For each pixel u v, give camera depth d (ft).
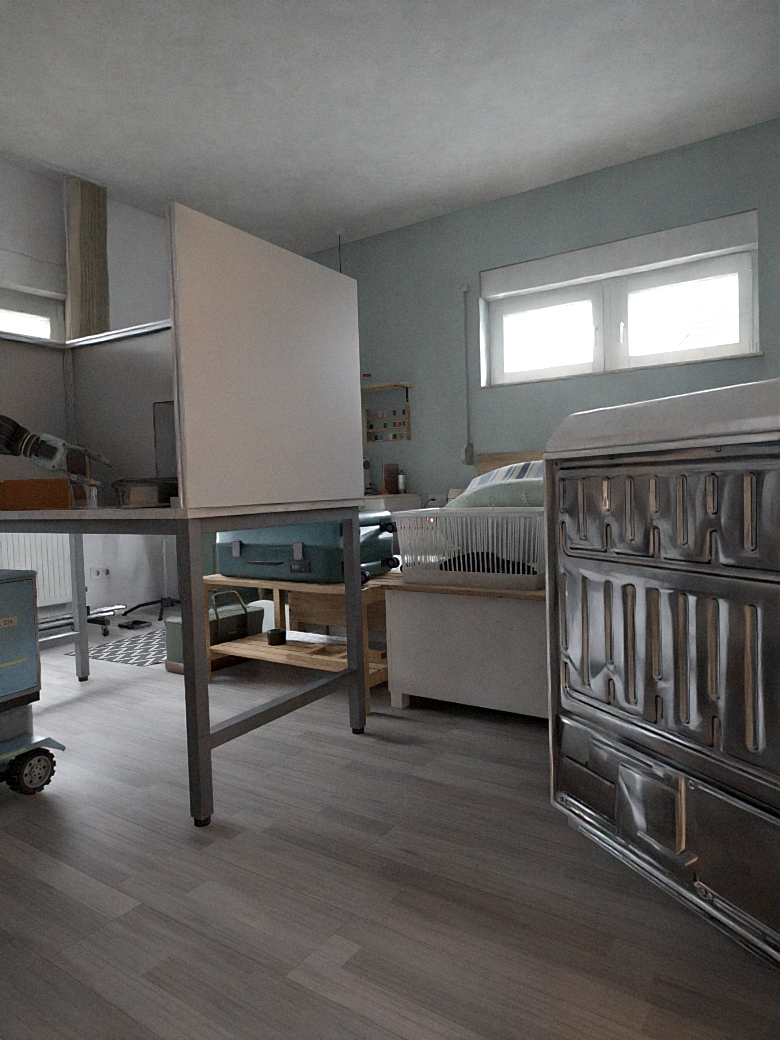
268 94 11.374
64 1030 3.421
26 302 14.110
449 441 16.943
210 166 13.824
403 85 11.243
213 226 5.501
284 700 6.320
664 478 4.164
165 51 10.182
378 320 17.953
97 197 14.166
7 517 6.538
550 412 15.431
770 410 3.492
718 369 13.442
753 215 13.033
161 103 11.536
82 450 5.766
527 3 9.410
